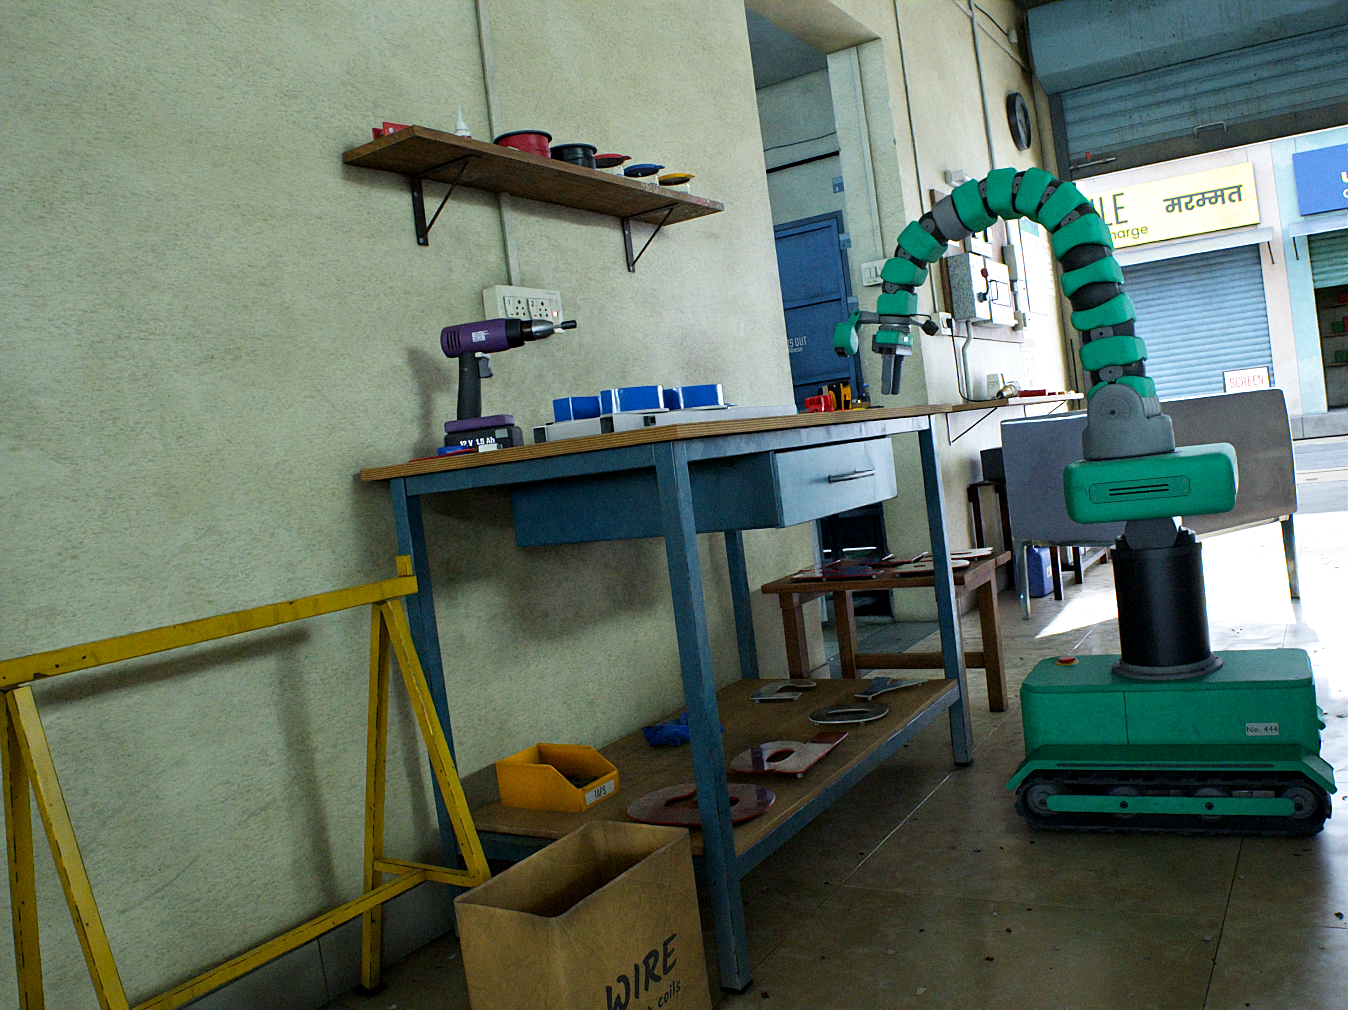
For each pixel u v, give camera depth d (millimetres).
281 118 1629
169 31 1469
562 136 2238
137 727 1357
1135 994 1301
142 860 1343
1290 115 5283
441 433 1874
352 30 1765
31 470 1269
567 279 2214
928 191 4240
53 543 1285
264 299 1581
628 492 1797
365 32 1789
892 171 3988
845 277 6770
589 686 2163
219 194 1526
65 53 1336
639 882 1283
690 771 1866
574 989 1162
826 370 6937
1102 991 1321
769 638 2814
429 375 1860
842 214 6737
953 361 4308
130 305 1397
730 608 2658
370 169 1779
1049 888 1644
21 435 1261
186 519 1445
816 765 1808
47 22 1316
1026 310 5391
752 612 2749
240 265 1549
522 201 2111
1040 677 2012
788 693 2307
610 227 2360
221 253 1523
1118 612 1965
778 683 2416
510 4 2125
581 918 1187
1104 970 1372
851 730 1997
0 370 1245
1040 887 1653
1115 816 1829
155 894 1353
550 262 2171
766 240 2994
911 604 4122
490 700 1920
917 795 2159
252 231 1571
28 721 1031
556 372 2159
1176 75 5578
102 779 1310
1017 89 5713
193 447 1463
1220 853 1672
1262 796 1881
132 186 1409
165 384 1433
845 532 6980
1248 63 5386
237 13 1570
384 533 1745
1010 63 5641
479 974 1220
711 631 2574
